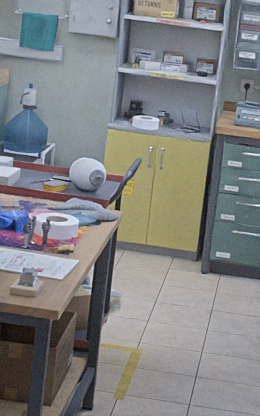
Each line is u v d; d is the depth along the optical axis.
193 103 6.816
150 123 6.527
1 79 6.842
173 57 6.654
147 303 5.768
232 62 6.788
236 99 6.815
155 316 5.591
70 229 3.910
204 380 4.869
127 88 6.843
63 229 3.893
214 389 4.786
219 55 6.468
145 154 6.525
